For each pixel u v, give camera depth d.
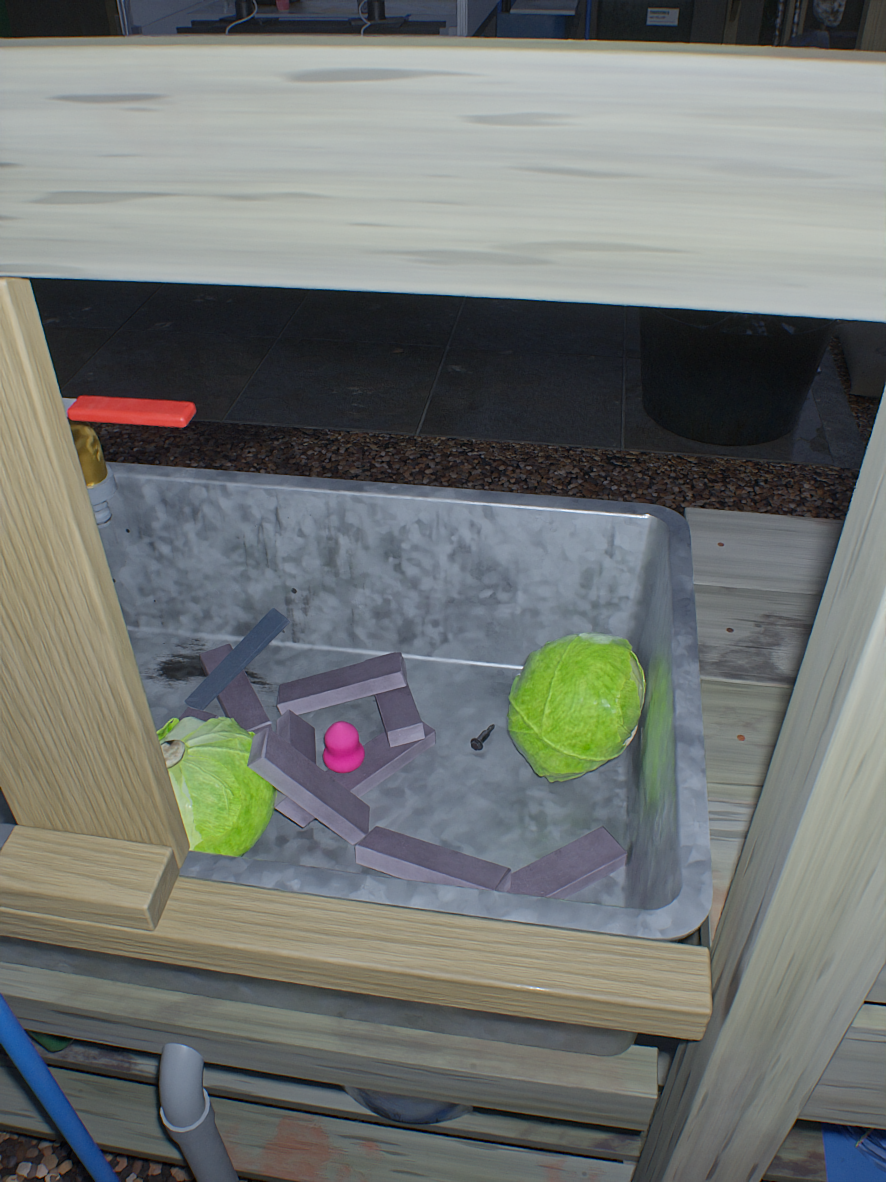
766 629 0.887
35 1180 1.302
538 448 2.790
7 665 0.570
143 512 1.131
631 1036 0.794
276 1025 0.842
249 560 1.148
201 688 1.131
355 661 1.192
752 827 0.545
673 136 0.332
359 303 3.603
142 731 0.595
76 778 0.631
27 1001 0.867
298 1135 1.108
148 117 0.356
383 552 1.110
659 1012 0.605
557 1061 0.815
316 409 2.974
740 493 2.592
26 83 0.354
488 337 3.360
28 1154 1.324
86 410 0.525
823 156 0.328
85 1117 1.123
